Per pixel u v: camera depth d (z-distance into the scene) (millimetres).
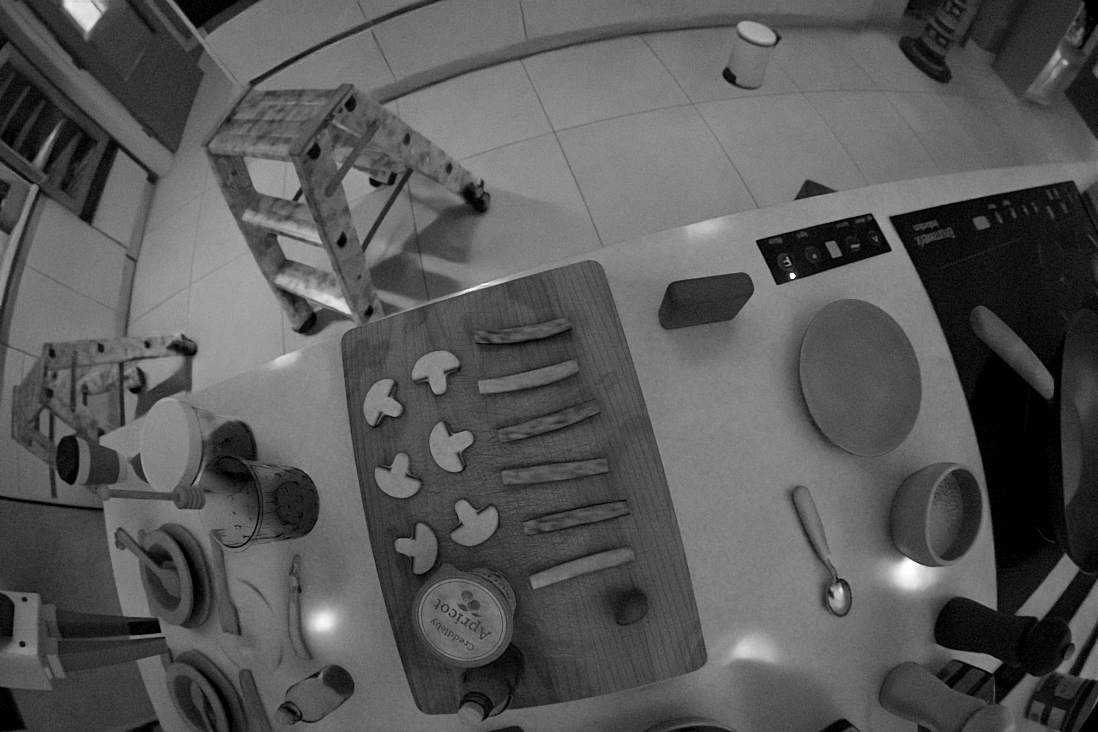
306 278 1196
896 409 320
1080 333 242
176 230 1785
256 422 405
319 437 392
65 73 923
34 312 999
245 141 777
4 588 477
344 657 333
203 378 1504
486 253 1463
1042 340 302
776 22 1650
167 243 1774
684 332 375
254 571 364
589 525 323
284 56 1276
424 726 308
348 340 389
